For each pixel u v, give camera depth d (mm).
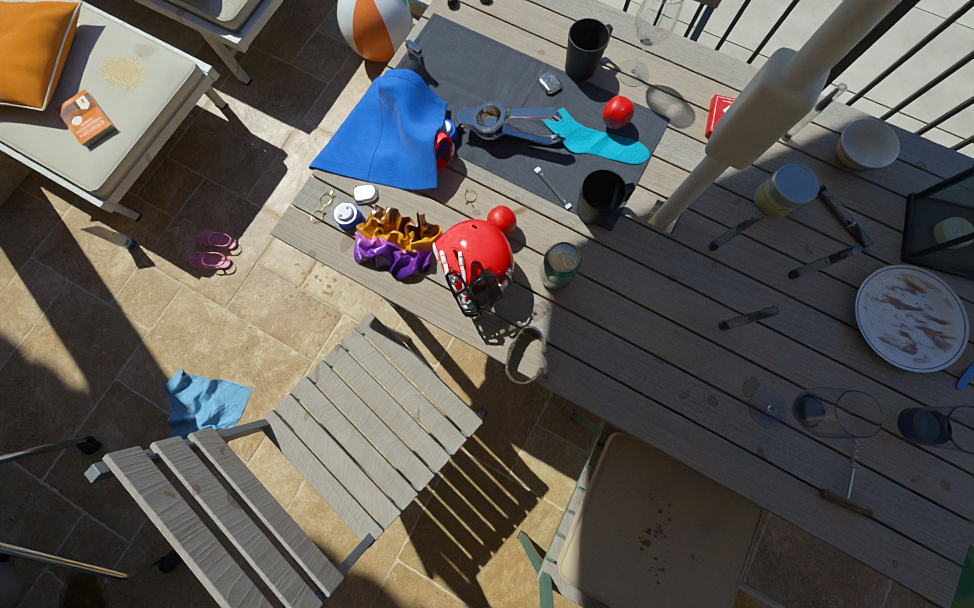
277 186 1693
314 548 813
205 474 766
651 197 850
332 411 1051
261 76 1807
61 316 1596
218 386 1522
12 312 1603
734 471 735
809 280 806
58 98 1389
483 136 859
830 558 1360
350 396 1058
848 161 812
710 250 823
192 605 1373
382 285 823
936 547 702
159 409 1512
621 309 802
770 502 723
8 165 1657
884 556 701
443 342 1541
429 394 1055
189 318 1582
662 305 802
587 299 807
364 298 1584
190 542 645
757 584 1349
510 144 882
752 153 557
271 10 1543
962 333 759
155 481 684
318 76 1801
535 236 838
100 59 1412
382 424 1042
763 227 831
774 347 780
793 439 744
